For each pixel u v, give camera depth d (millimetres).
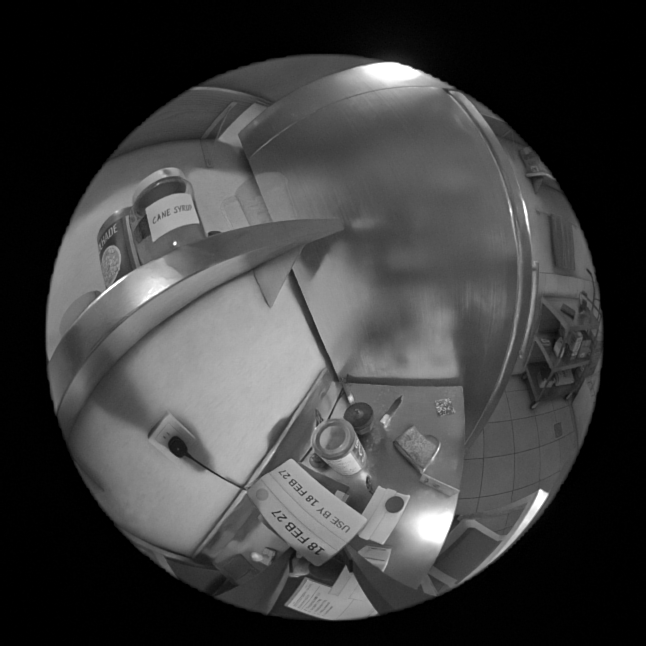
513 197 116
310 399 610
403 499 165
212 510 241
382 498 180
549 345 477
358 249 412
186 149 166
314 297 566
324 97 128
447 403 433
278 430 506
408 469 333
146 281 73
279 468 93
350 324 564
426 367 517
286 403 549
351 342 606
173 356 271
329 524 58
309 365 664
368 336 559
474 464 644
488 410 463
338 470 355
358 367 662
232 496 312
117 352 106
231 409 381
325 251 454
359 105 134
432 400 478
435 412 437
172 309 204
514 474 346
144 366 210
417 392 532
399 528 201
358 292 486
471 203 205
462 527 262
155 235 92
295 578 108
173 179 83
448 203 238
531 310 246
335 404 628
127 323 70
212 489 272
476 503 400
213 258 122
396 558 125
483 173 133
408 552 129
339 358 680
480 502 385
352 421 456
